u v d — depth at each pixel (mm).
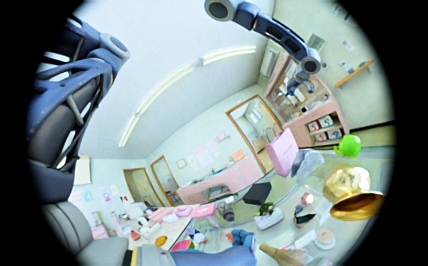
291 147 263
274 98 1659
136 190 2314
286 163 252
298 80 105
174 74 767
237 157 1524
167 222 234
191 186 1476
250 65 1154
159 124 1588
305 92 560
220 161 1851
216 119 2051
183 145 2139
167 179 3596
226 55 765
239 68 1193
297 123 960
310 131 693
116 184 713
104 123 413
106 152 684
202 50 614
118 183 797
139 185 2447
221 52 686
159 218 257
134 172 2663
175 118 1776
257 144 3895
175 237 112
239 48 640
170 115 1580
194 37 372
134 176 2640
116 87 316
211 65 945
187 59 678
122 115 685
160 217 271
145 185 2317
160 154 2294
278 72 802
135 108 816
